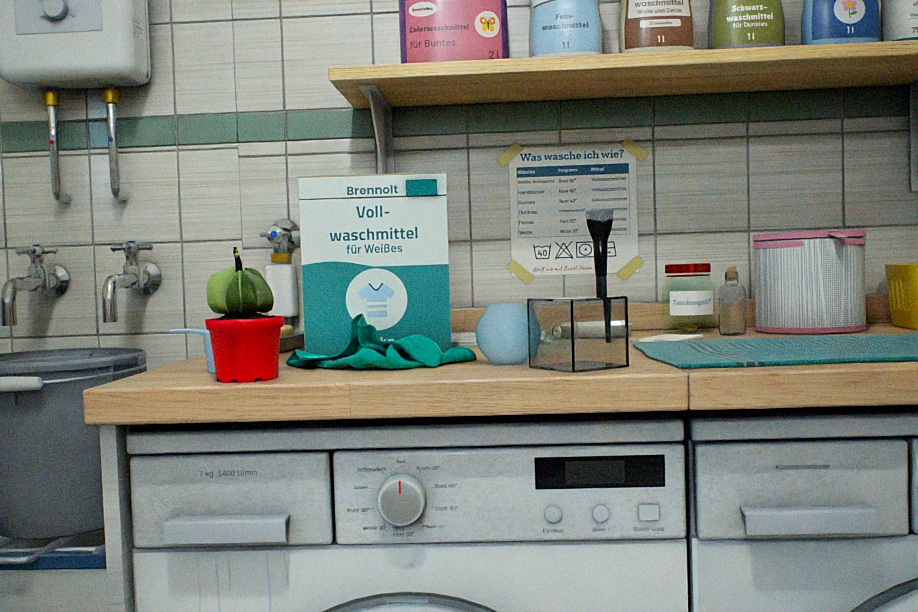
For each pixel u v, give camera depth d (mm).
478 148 1629
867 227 1602
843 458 1012
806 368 986
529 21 1612
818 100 1594
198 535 1027
